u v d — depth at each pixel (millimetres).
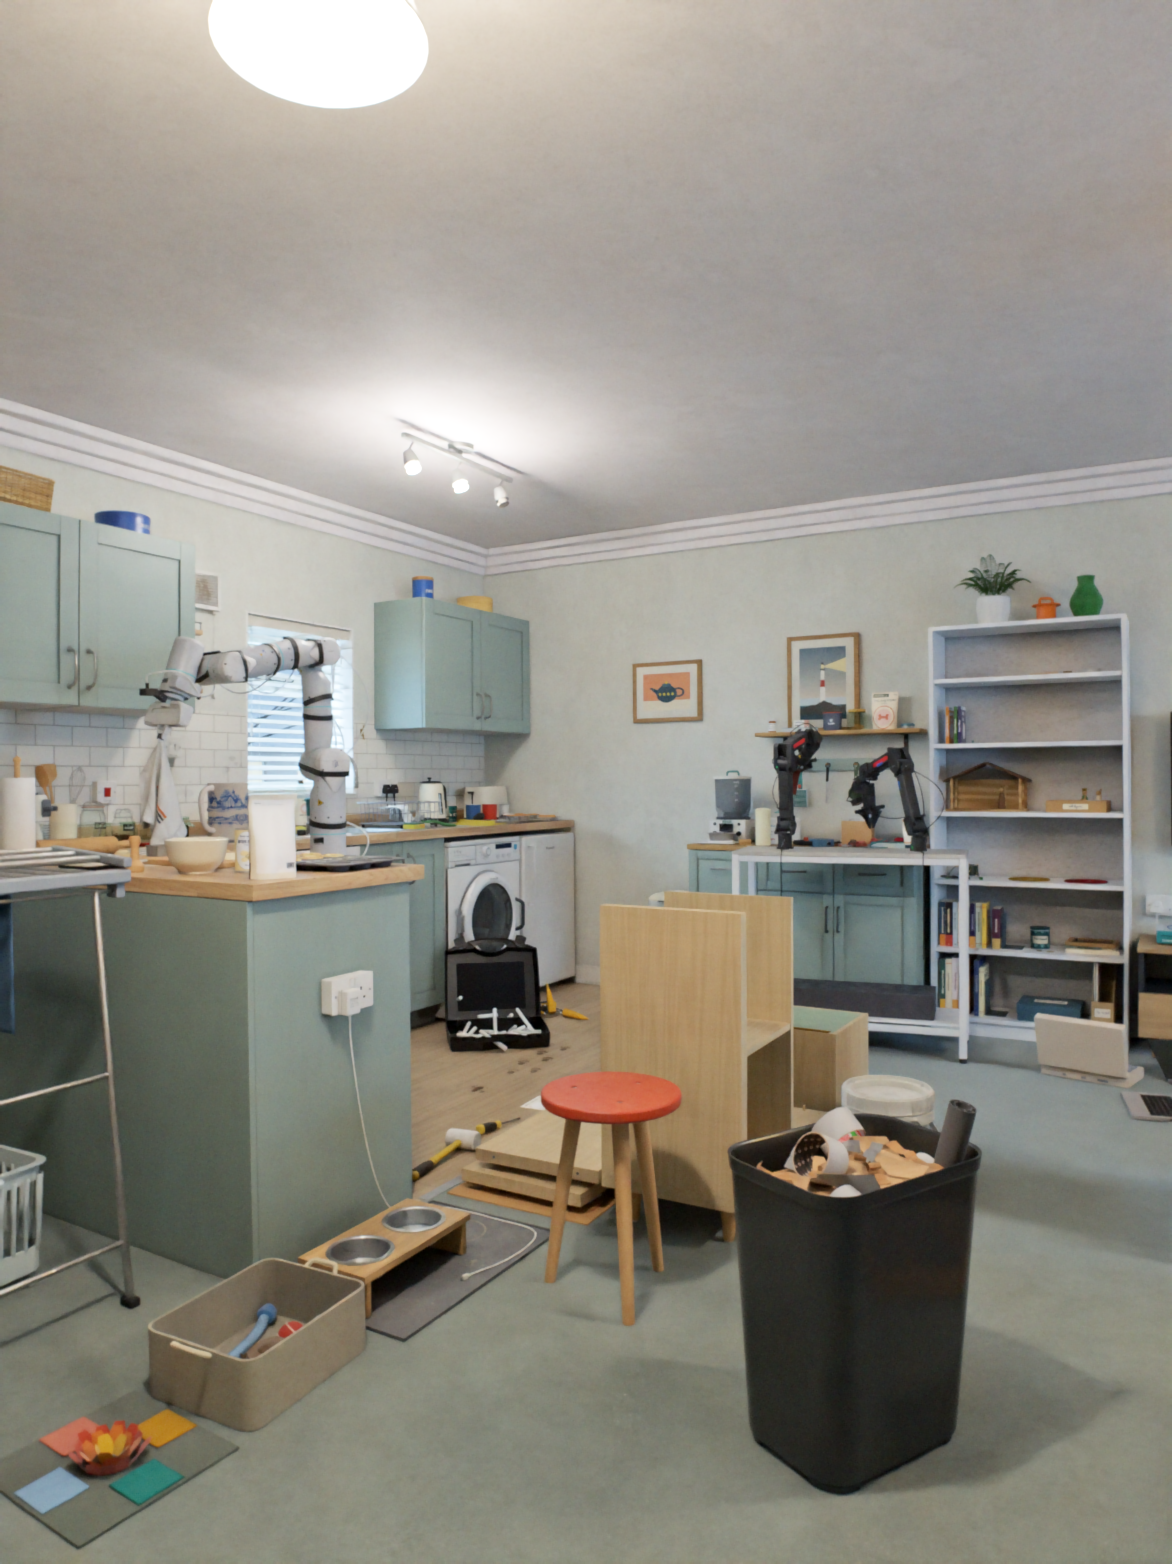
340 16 1530
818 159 2243
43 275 2714
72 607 3563
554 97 2030
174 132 2116
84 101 2003
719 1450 1737
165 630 3905
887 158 2236
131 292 2828
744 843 4992
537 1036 4437
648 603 5684
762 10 1787
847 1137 1916
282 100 2023
